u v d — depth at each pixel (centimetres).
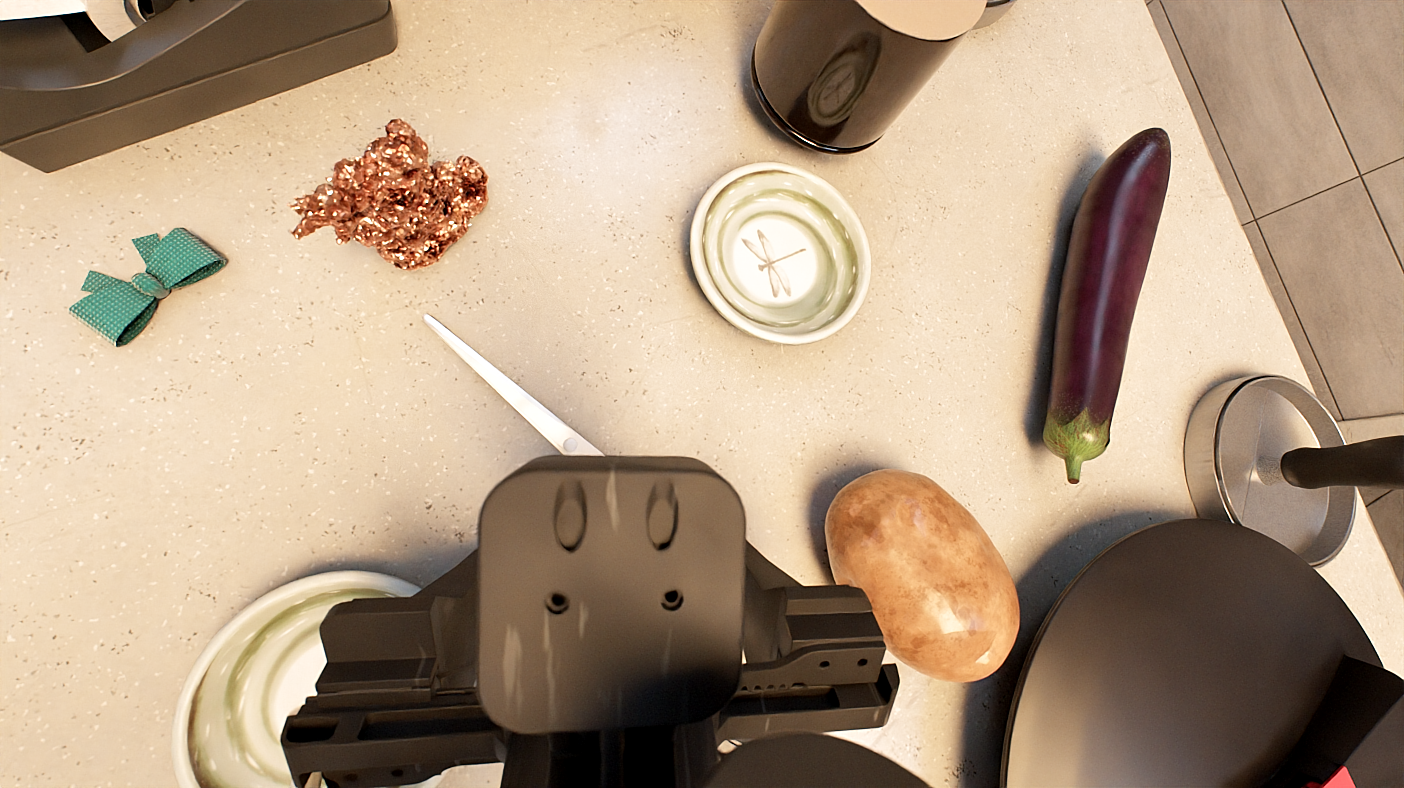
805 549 31.0
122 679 22.6
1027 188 39.3
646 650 11.0
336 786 17.3
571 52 31.8
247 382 25.3
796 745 8.8
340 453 25.8
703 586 11.2
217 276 25.6
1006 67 40.6
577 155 31.0
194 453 24.4
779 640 19.7
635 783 13.4
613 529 10.9
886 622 26.3
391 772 17.6
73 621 22.5
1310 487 37.5
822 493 31.8
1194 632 31.0
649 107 32.6
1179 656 30.4
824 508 31.7
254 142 26.8
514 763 14.9
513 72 30.8
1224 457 39.4
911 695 31.4
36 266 23.9
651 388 30.1
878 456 33.1
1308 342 145.2
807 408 32.3
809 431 32.2
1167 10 149.4
